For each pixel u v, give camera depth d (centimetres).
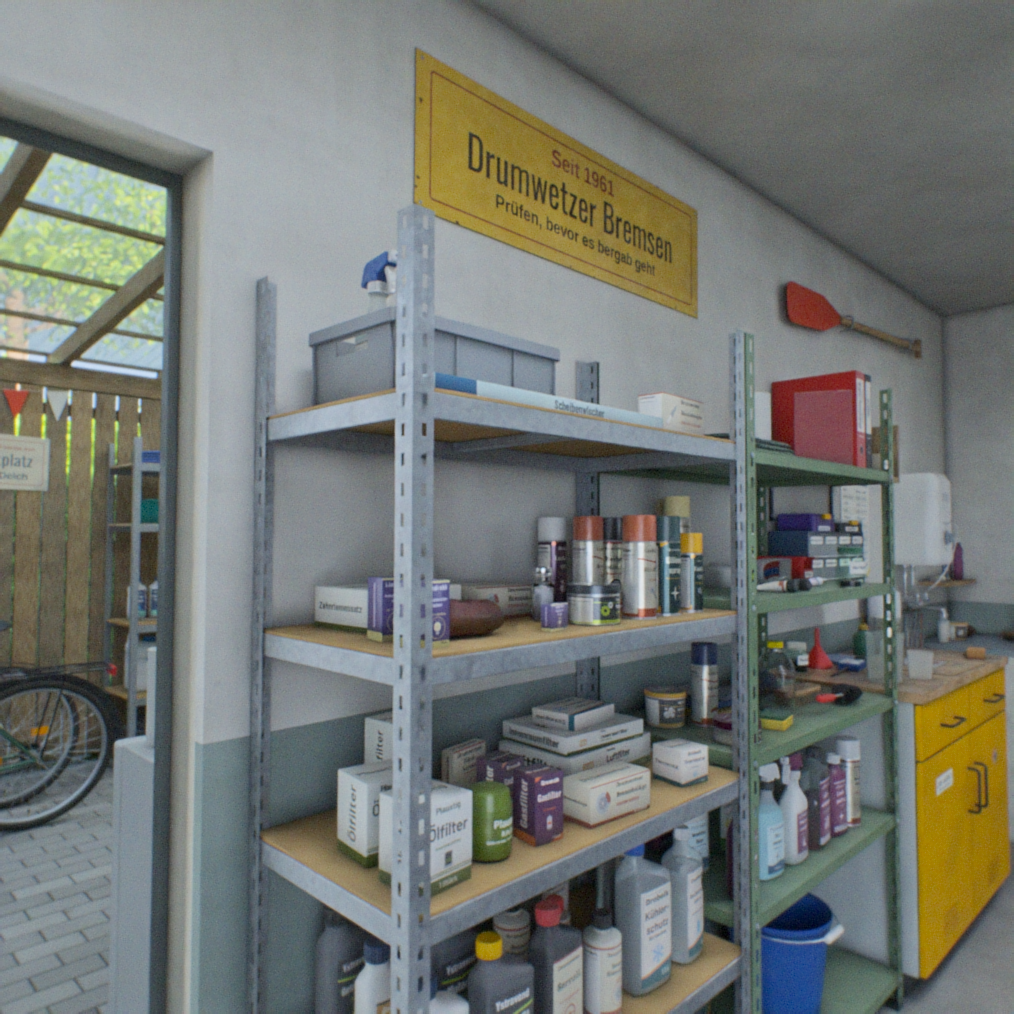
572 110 194.9
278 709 133.2
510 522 175.0
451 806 108.7
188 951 125.2
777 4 171.2
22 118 117.7
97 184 297.0
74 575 444.8
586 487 193.9
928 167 246.6
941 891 231.5
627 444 134.3
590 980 134.8
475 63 171.1
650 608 145.6
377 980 115.6
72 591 443.8
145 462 439.4
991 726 276.5
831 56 189.7
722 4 171.2
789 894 173.2
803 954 194.9
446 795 110.0
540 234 184.3
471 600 120.9
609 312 203.6
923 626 360.6
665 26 178.6
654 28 179.4
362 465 146.9
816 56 189.7
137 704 420.2
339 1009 125.0
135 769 179.2
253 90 133.1
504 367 134.0
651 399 155.9
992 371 395.7
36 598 430.8
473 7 171.2
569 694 187.9
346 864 115.8
